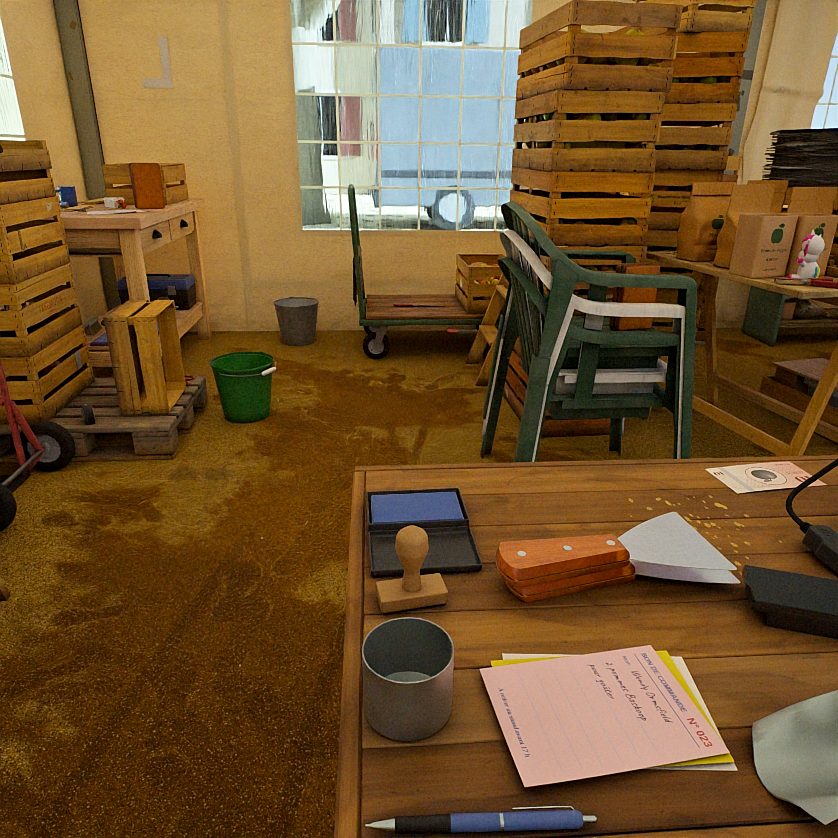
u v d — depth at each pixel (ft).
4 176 8.510
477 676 1.665
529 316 6.842
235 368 9.828
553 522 2.361
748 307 14.358
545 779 1.366
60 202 10.534
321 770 4.185
